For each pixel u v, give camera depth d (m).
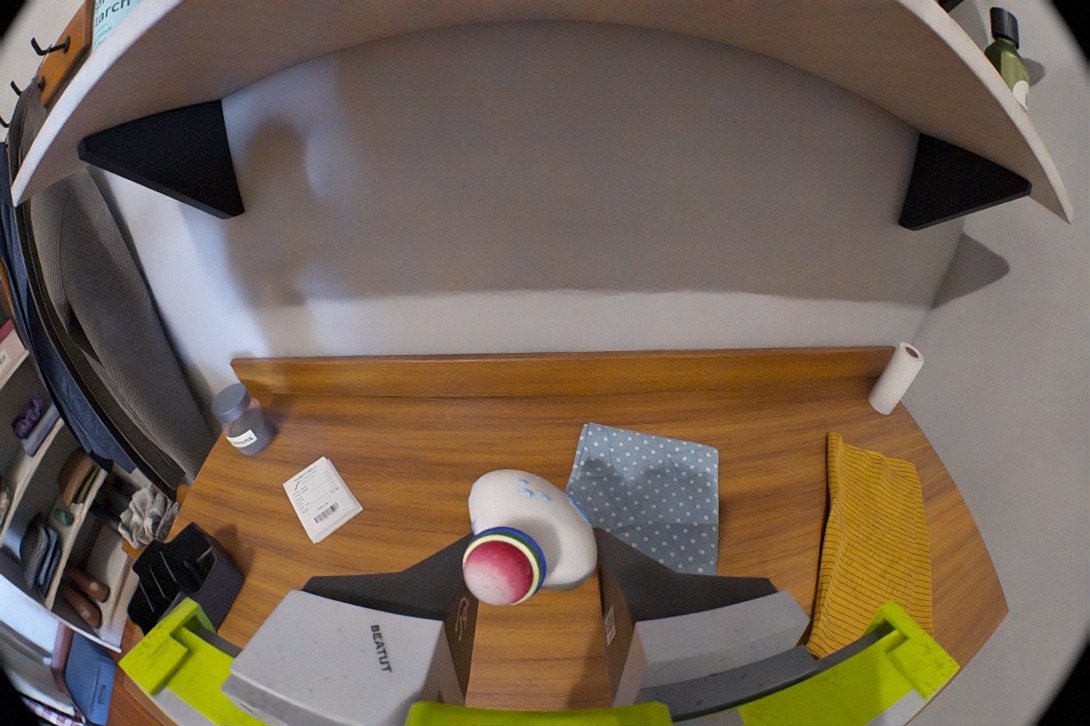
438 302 0.364
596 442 0.364
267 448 0.353
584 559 0.087
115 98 0.061
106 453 0.328
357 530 0.286
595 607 0.238
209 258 0.306
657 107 0.244
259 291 0.342
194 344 0.387
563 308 0.371
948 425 0.316
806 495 0.296
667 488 0.321
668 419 0.397
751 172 0.274
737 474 0.330
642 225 0.314
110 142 0.092
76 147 0.067
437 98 0.238
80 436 0.291
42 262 0.113
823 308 0.369
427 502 0.317
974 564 0.149
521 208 0.304
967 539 0.179
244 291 0.340
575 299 0.365
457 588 0.072
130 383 0.271
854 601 0.191
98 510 0.591
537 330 0.388
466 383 0.415
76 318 0.188
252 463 0.333
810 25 0.101
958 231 0.267
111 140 0.093
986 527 0.188
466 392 0.424
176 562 0.182
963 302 0.286
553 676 0.193
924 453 0.300
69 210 0.147
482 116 0.251
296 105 0.223
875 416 0.369
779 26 0.121
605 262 0.338
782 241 0.316
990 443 0.219
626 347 0.405
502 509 0.088
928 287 0.336
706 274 0.345
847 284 0.345
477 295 0.360
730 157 0.267
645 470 0.338
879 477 0.284
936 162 0.192
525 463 0.355
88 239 0.193
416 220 0.307
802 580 0.226
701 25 0.165
